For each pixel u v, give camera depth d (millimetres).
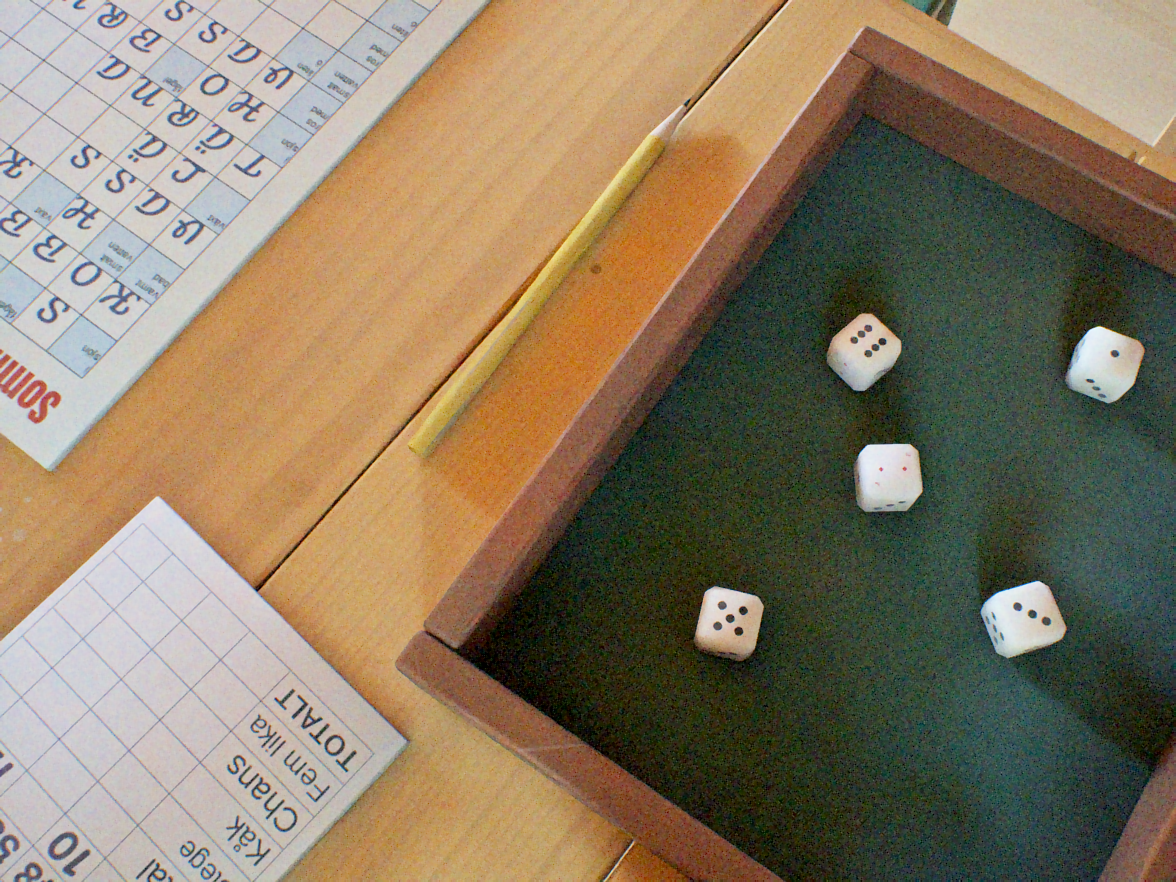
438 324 365
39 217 378
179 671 324
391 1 405
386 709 324
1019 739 311
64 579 339
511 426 353
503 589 306
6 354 361
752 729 314
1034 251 362
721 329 355
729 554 330
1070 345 351
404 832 313
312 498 346
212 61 398
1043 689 316
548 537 319
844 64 358
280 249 375
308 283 371
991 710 314
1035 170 355
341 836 313
